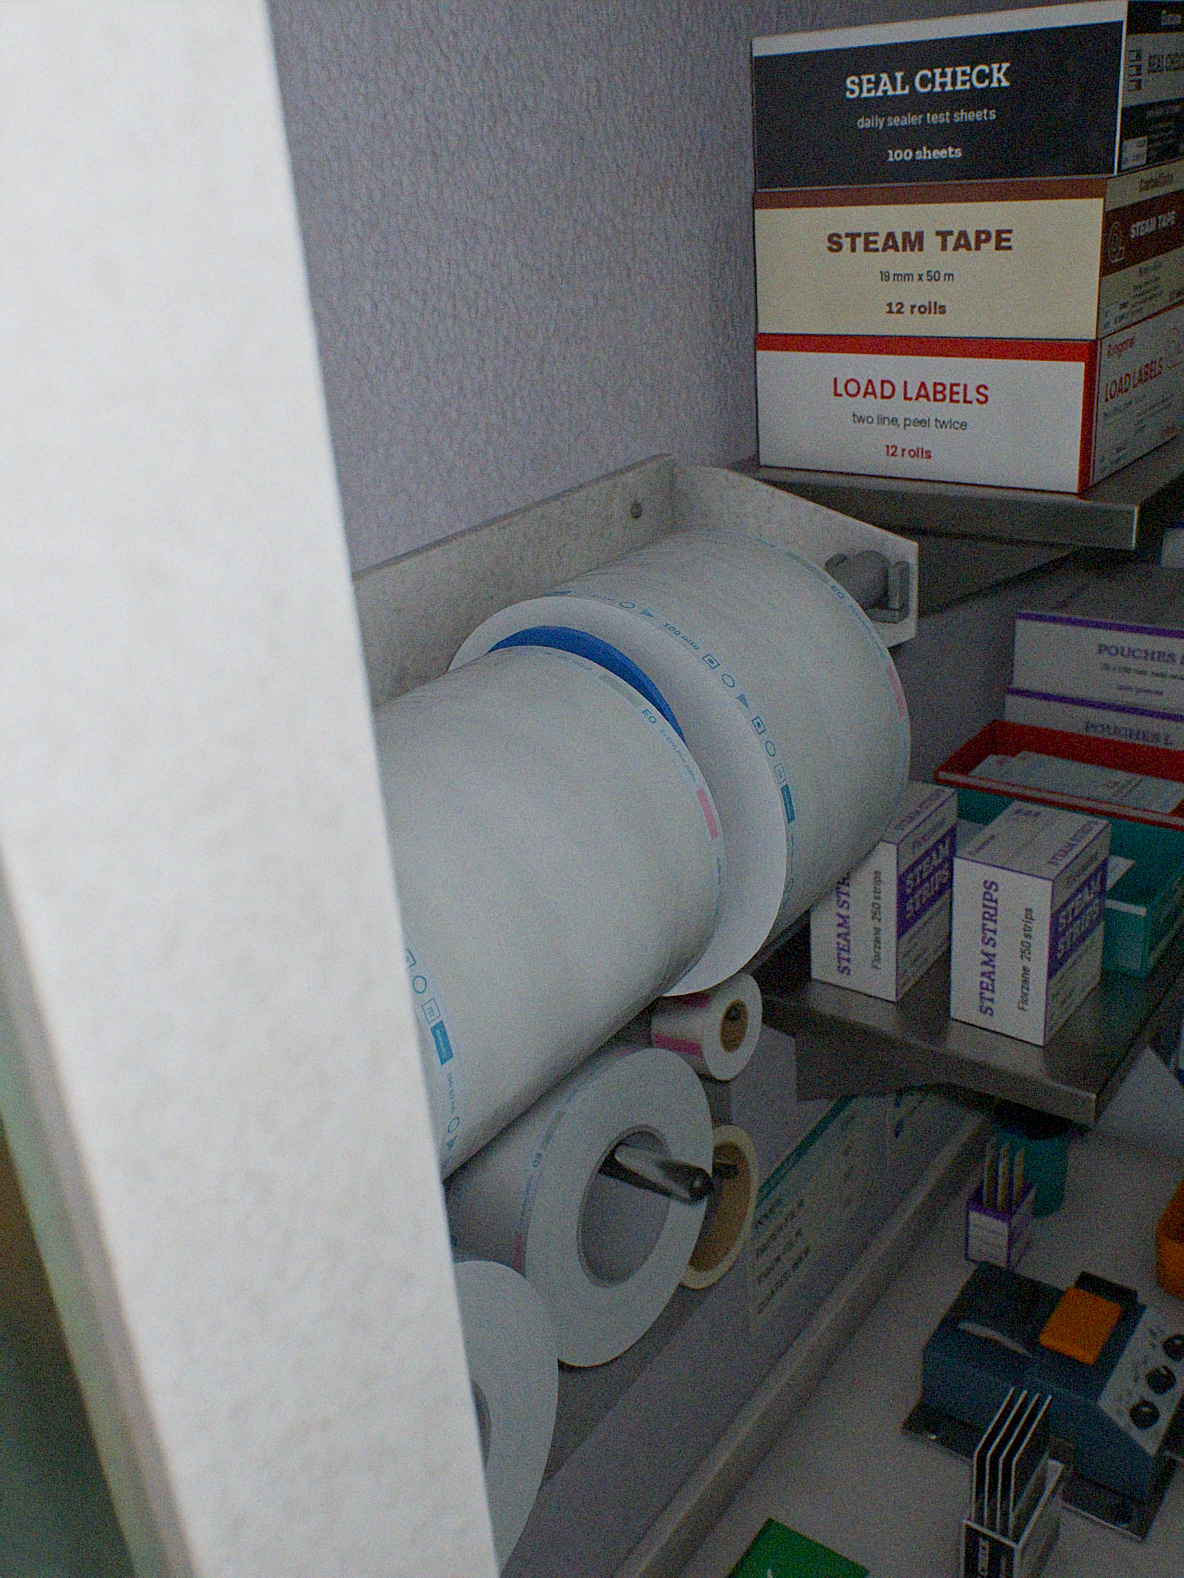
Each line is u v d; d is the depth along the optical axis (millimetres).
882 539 718
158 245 143
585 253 702
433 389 637
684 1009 838
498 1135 720
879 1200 1243
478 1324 632
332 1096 186
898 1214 1262
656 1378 977
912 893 911
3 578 137
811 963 953
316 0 550
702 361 798
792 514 742
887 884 894
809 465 801
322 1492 200
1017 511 726
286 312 157
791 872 535
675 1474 1027
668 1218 793
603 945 465
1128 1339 1084
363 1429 204
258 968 172
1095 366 700
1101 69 650
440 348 636
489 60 628
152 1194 165
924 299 730
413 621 637
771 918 543
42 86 131
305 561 166
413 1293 208
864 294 747
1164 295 755
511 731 476
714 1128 908
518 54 641
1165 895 927
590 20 674
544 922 444
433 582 642
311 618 168
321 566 168
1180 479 734
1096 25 644
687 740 535
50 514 139
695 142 756
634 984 489
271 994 174
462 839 436
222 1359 179
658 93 724
